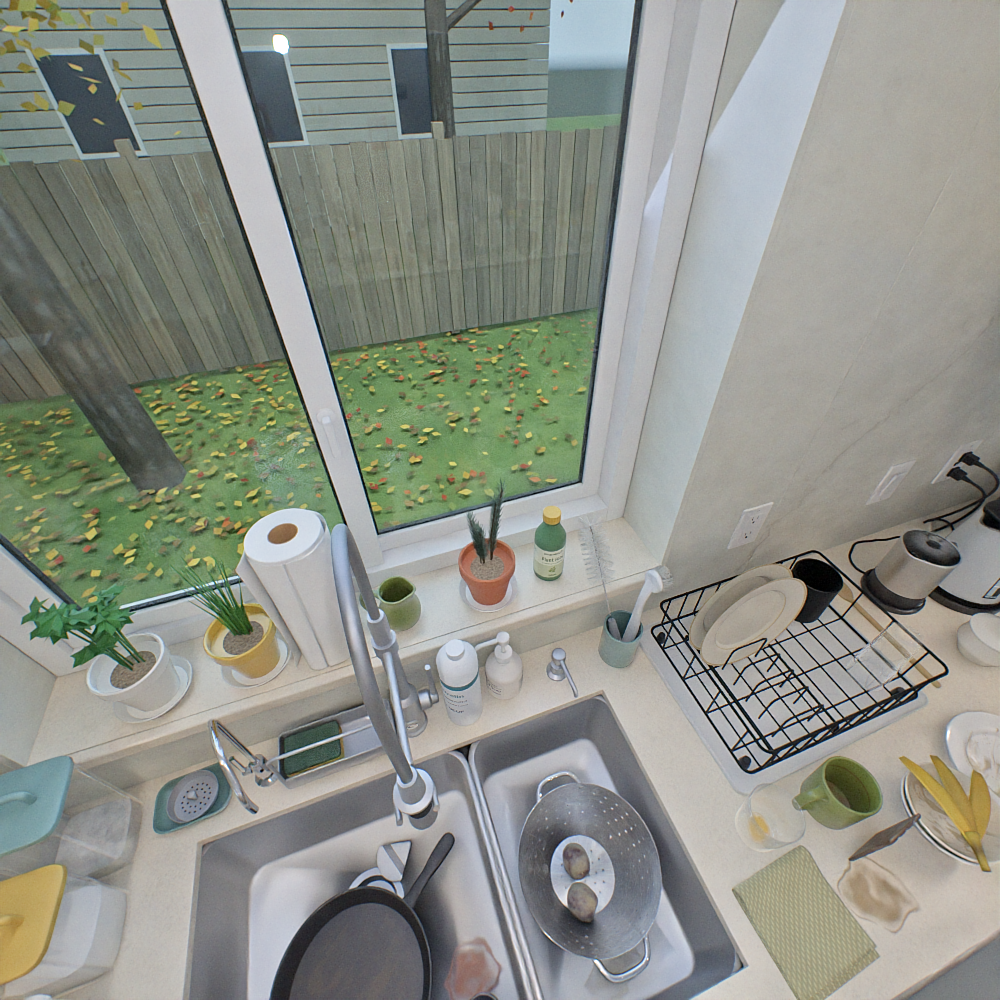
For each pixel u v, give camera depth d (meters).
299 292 0.574
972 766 0.825
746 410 0.749
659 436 0.866
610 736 0.978
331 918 0.863
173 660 0.823
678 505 0.863
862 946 0.667
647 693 0.942
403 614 0.833
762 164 0.544
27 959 0.552
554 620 0.970
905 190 0.583
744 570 1.124
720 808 0.798
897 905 0.704
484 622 0.885
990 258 0.714
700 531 0.940
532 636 0.981
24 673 0.752
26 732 0.729
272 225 0.523
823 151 0.514
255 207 0.508
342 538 0.453
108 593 0.675
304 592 0.685
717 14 0.528
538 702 0.933
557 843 0.928
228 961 0.776
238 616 0.750
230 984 0.764
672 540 0.925
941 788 0.733
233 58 0.433
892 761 0.846
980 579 1.015
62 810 0.635
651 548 0.991
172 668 0.772
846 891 0.717
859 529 1.199
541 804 0.895
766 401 0.751
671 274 0.718
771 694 0.934
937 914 0.696
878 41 0.460
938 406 0.942
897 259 0.652
